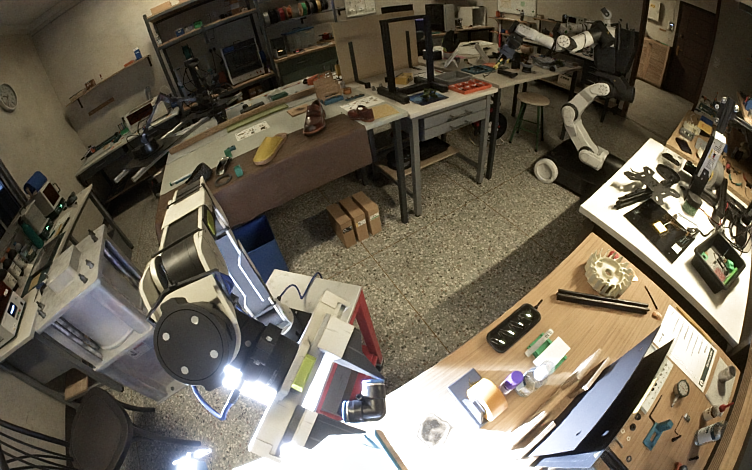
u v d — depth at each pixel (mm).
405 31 1855
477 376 500
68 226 1312
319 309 301
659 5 2763
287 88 2052
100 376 1103
